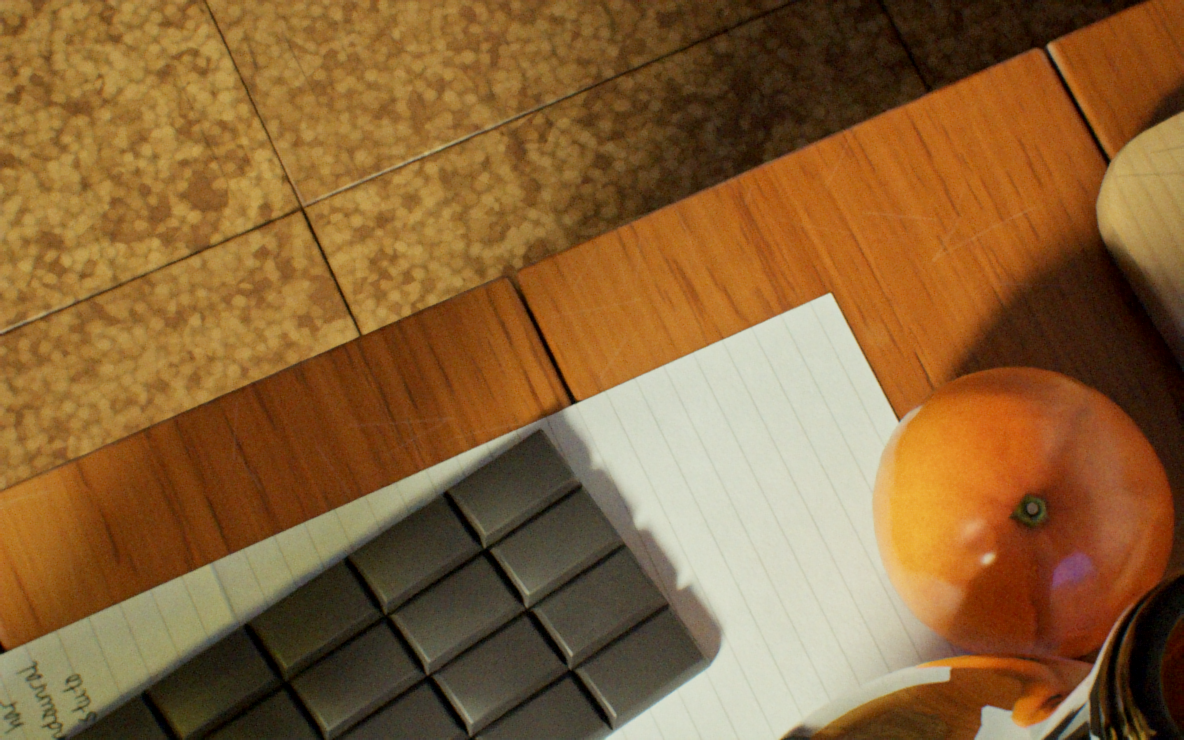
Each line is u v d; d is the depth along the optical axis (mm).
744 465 689
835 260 707
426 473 687
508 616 672
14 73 1543
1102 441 641
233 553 681
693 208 710
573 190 1526
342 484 687
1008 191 713
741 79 1548
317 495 686
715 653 675
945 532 637
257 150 1531
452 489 679
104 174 1525
